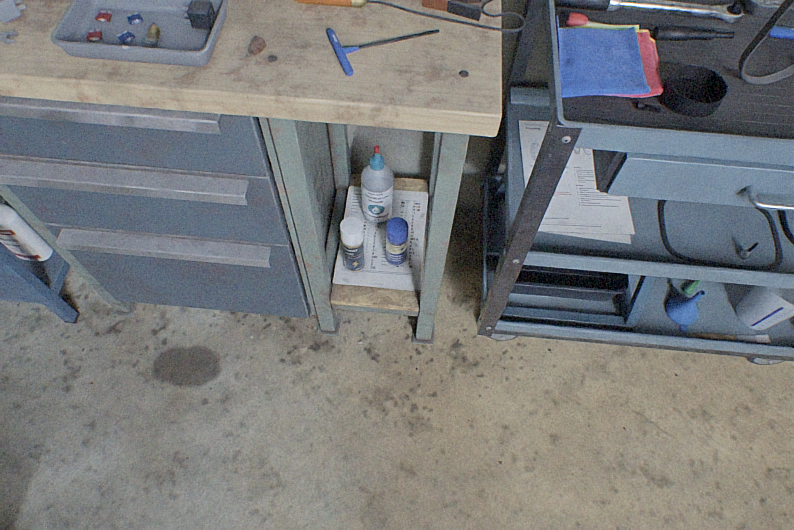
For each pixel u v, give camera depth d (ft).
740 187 2.648
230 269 3.887
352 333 4.877
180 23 2.492
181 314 4.933
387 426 4.480
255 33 2.484
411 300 4.327
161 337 4.820
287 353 4.772
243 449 4.366
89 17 2.492
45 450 4.331
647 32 2.847
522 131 4.023
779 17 2.413
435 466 4.333
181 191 2.929
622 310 4.402
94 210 3.376
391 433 4.452
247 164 2.854
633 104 2.666
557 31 2.731
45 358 4.703
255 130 2.633
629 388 4.681
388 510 4.168
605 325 4.349
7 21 2.489
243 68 2.370
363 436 4.436
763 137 2.390
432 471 4.314
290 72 2.364
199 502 4.168
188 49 2.408
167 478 4.247
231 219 3.323
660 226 3.633
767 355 4.330
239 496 4.194
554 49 2.646
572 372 4.741
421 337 4.791
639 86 2.603
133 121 2.486
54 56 2.382
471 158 4.906
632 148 2.507
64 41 2.285
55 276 4.558
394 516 4.148
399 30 2.515
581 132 2.450
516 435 4.466
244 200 2.943
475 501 4.212
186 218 3.359
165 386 4.605
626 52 2.742
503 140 4.584
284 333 4.863
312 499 4.195
